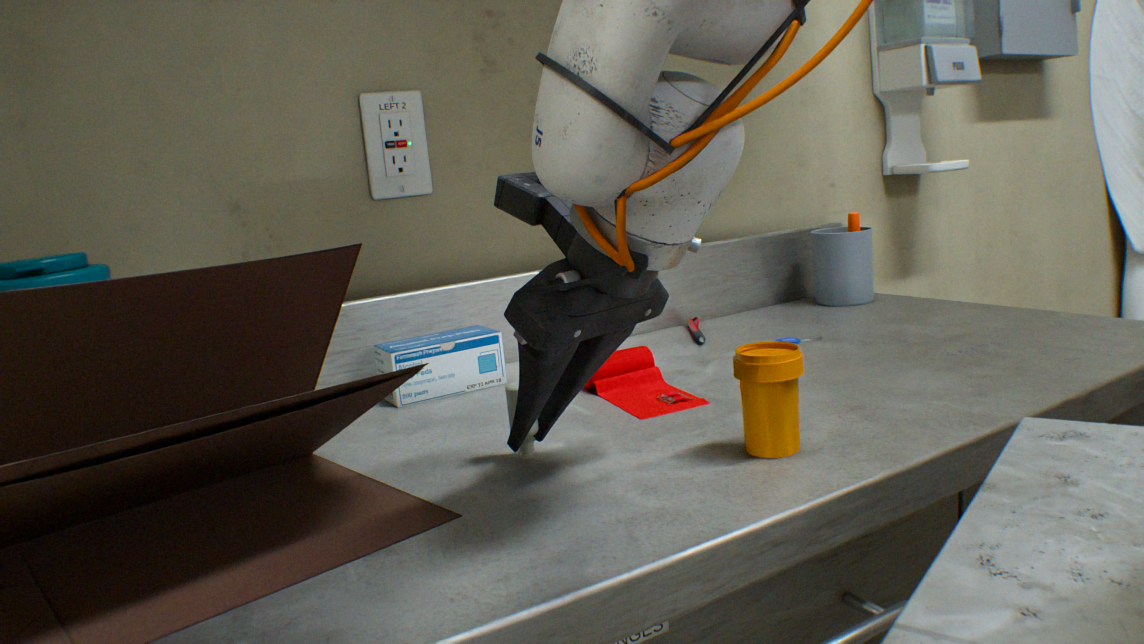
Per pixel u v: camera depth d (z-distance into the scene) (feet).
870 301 3.690
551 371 1.851
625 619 1.462
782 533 1.635
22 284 2.040
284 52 2.771
